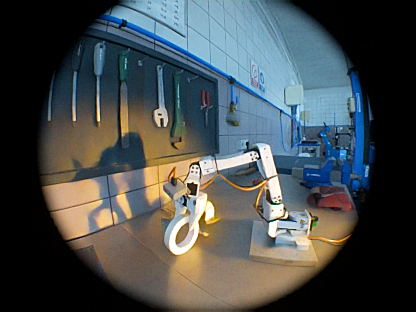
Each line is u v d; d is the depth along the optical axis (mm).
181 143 666
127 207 519
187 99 724
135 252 346
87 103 399
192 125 757
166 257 335
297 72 4837
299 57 3908
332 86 6162
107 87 441
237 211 559
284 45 3036
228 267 303
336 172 687
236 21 1168
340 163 646
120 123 481
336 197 509
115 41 433
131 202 532
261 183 309
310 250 303
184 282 265
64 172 349
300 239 327
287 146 3111
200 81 797
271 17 2224
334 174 692
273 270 282
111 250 345
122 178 506
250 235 412
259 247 338
